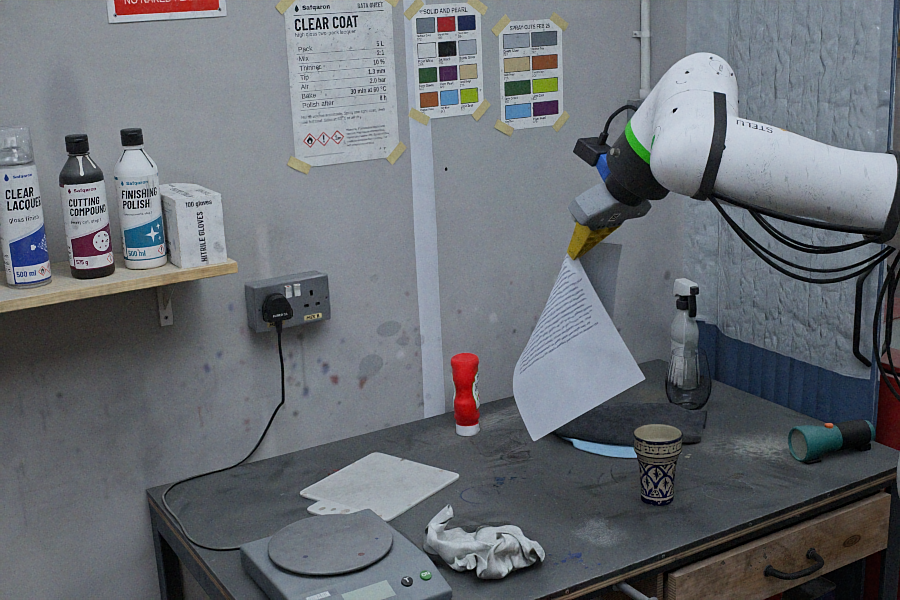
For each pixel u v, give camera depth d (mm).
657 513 1831
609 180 1548
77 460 1935
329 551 1634
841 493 1900
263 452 2114
